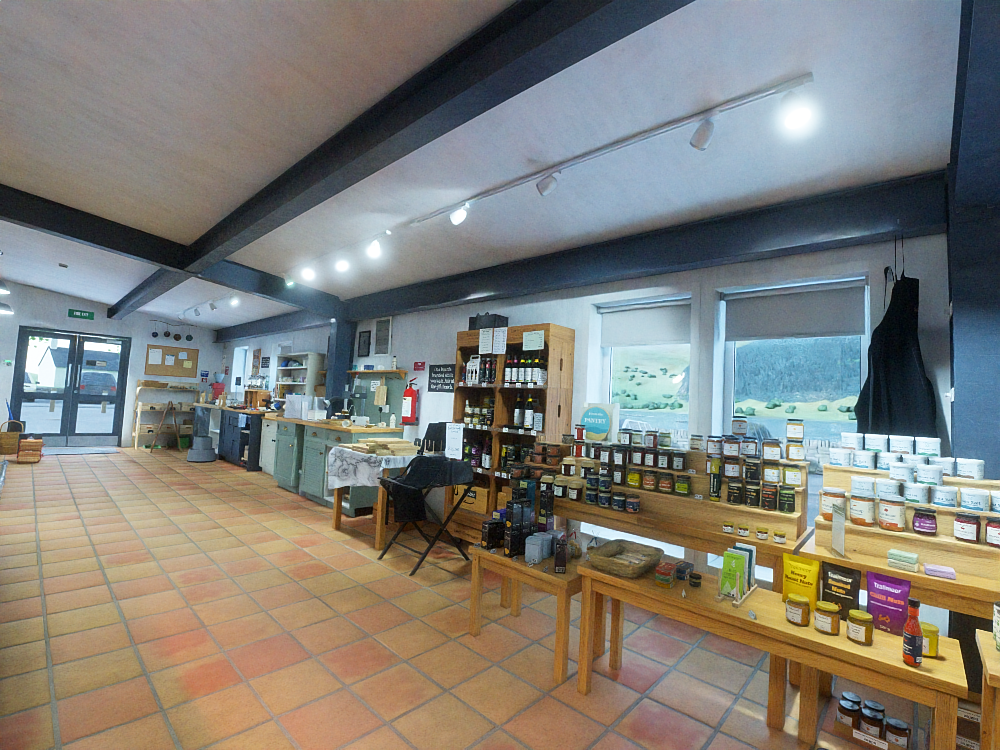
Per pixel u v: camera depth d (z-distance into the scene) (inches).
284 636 89.97
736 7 58.15
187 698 69.43
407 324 204.58
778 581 71.27
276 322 293.41
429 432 165.23
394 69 76.68
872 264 93.44
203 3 67.36
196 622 92.77
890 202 87.73
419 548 149.04
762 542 72.96
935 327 86.03
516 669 83.48
